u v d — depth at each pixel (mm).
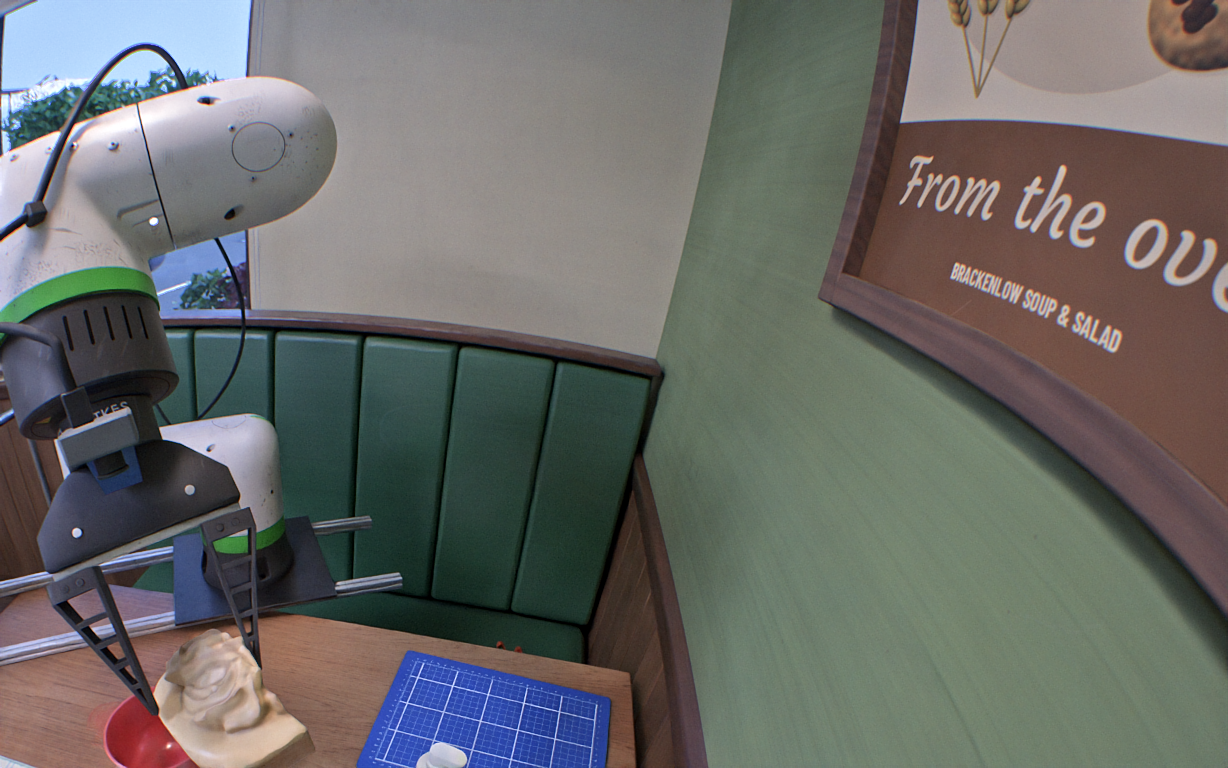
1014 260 178
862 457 359
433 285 1074
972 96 156
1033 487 197
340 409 1132
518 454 1143
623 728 791
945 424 265
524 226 961
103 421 226
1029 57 91
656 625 854
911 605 295
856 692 343
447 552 1301
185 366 1102
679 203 872
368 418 1137
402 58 737
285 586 897
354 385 1099
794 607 448
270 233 1019
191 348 1082
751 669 516
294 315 1034
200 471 312
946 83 173
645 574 964
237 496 329
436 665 839
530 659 870
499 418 1103
